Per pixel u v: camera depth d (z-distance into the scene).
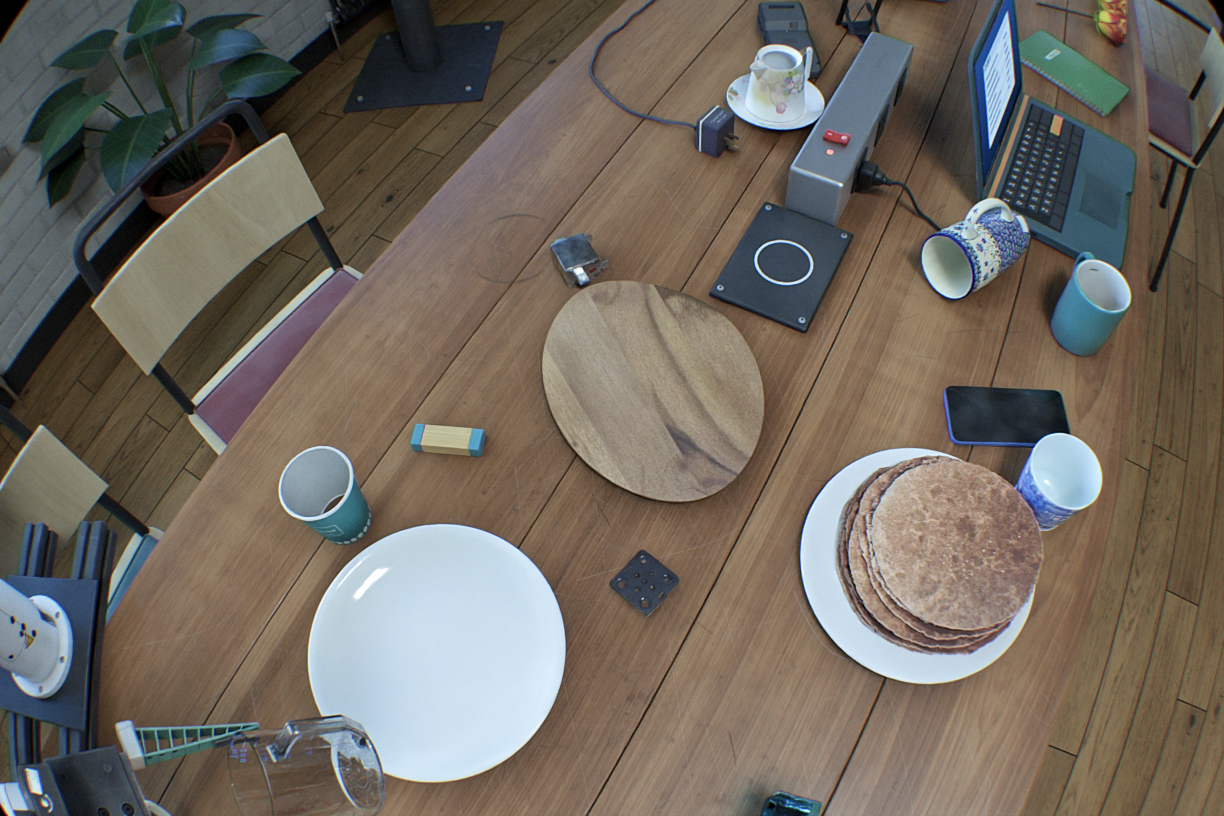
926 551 0.724
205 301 1.202
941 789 0.653
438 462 0.858
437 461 0.859
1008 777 0.649
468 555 0.786
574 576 0.785
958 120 1.101
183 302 1.163
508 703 0.715
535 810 0.672
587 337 0.917
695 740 0.698
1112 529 1.523
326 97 2.422
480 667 0.735
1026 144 1.046
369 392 0.909
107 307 1.026
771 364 0.895
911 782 0.660
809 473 0.825
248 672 0.747
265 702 0.730
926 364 0.884
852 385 0.876
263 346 1.310
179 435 1.787
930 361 0.886
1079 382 0.860
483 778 0.689
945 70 1.169
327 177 2.207
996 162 1.016
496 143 1.114
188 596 0.791
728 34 1.229
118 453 1.773
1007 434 0.822
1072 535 0.766
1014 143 1.048
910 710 0.694
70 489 0.979
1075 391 0.854
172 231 1.091
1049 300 0.922
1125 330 0.894
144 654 0.757
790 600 0.759
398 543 0.786
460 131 2.260
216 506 0.845
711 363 0.891
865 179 0.980
